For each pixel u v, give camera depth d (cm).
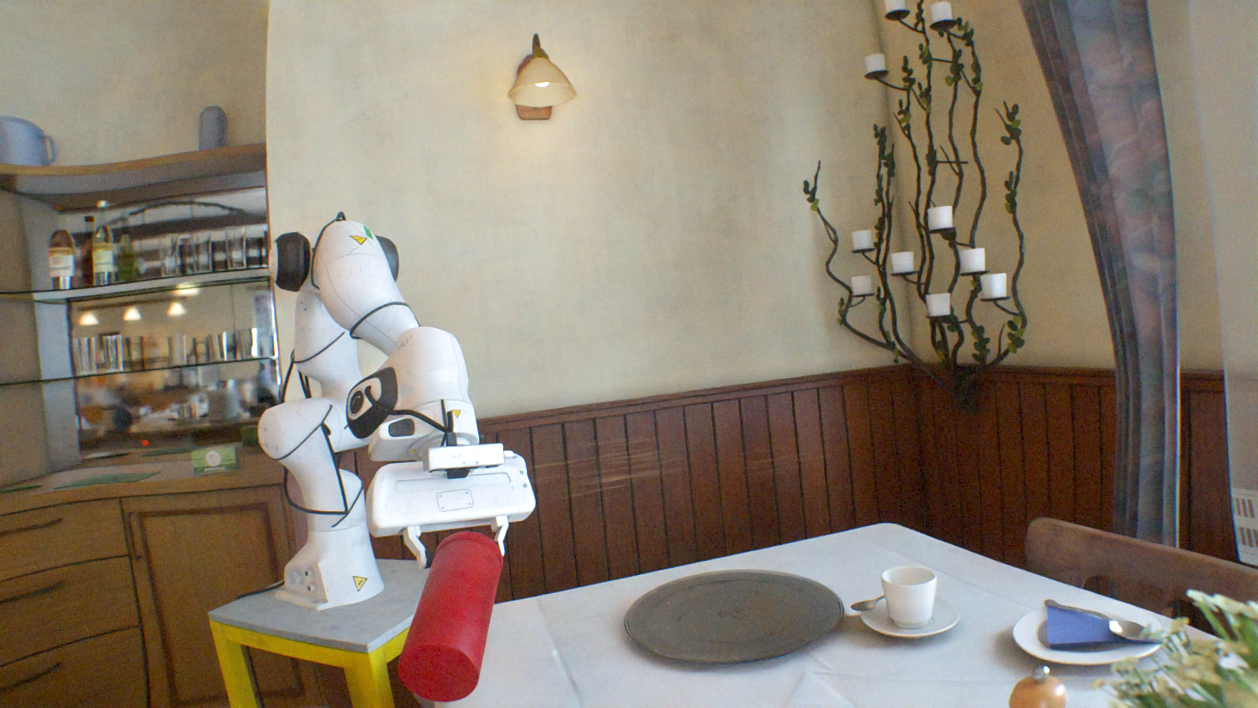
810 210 231.1
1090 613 81.4
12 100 213.5
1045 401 186.8
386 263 109.3
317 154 186.0
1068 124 149.8
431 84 195.6
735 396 217.9
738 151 223.7
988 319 206.6
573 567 202.4
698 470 214.9
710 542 215.4
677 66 218.2
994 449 206.3
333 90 187.5
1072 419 177.5
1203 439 136.4
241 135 237.2
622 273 211.0
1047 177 179.6
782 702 81.3
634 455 208.8
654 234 214.4
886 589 95.8
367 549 130.3
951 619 94.0
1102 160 142.0
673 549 211.7
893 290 240.0
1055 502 183.8
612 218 210.5
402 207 192.5
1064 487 180.5
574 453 203.3
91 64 219.5
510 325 200.5
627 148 212.6
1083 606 87.9
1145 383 134.8
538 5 205.4
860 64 238.6
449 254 196.0
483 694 89.6
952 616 94.8
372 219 190.1
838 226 234.1
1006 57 187.1
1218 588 83.5
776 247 226.9
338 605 123.7
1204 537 136.8
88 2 220.1
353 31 189.3
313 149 185.7
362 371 188.3
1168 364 128.8
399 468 80.2
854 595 110.9
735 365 221.4
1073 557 108.3
